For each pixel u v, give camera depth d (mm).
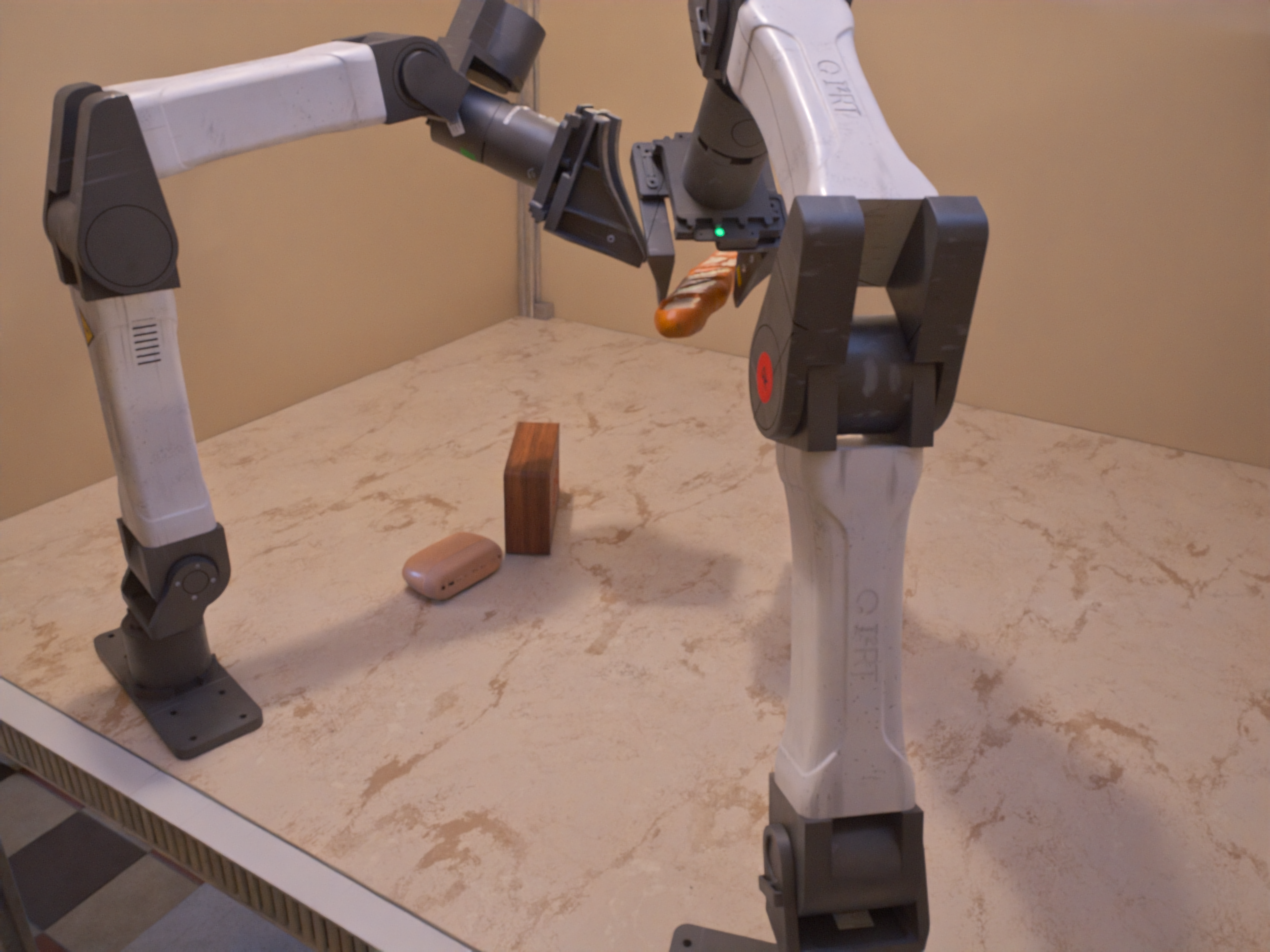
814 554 507
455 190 1593
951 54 1333
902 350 488
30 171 1018
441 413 1399
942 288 465
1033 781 771
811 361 472
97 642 875
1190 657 927
